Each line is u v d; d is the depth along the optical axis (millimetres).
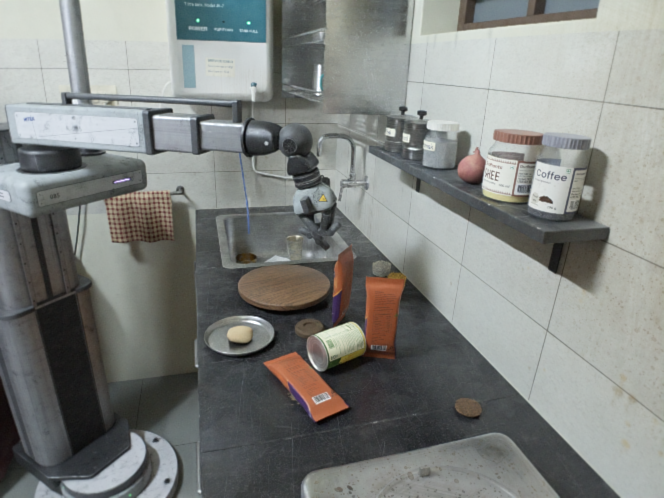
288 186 1991
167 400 2014
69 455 1494
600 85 658
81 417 1508
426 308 1194
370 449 740
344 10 1154
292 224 1922
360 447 743
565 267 755
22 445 1531
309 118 1904
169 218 1821
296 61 1777
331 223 1010
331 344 904
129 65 1643
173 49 1480
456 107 1044
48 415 1397
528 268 845
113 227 1769
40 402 1368
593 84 670
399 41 1223
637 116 604
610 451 682
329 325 1096
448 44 1055
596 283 694
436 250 1185
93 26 1563
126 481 1453
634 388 636
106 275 1912
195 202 1903
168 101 962
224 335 1033
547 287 799
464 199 818
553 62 745
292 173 932
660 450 599
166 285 2005
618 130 635
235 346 994
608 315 675
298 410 819
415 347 1023
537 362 836
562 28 719
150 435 1756
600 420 699
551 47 746
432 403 850
